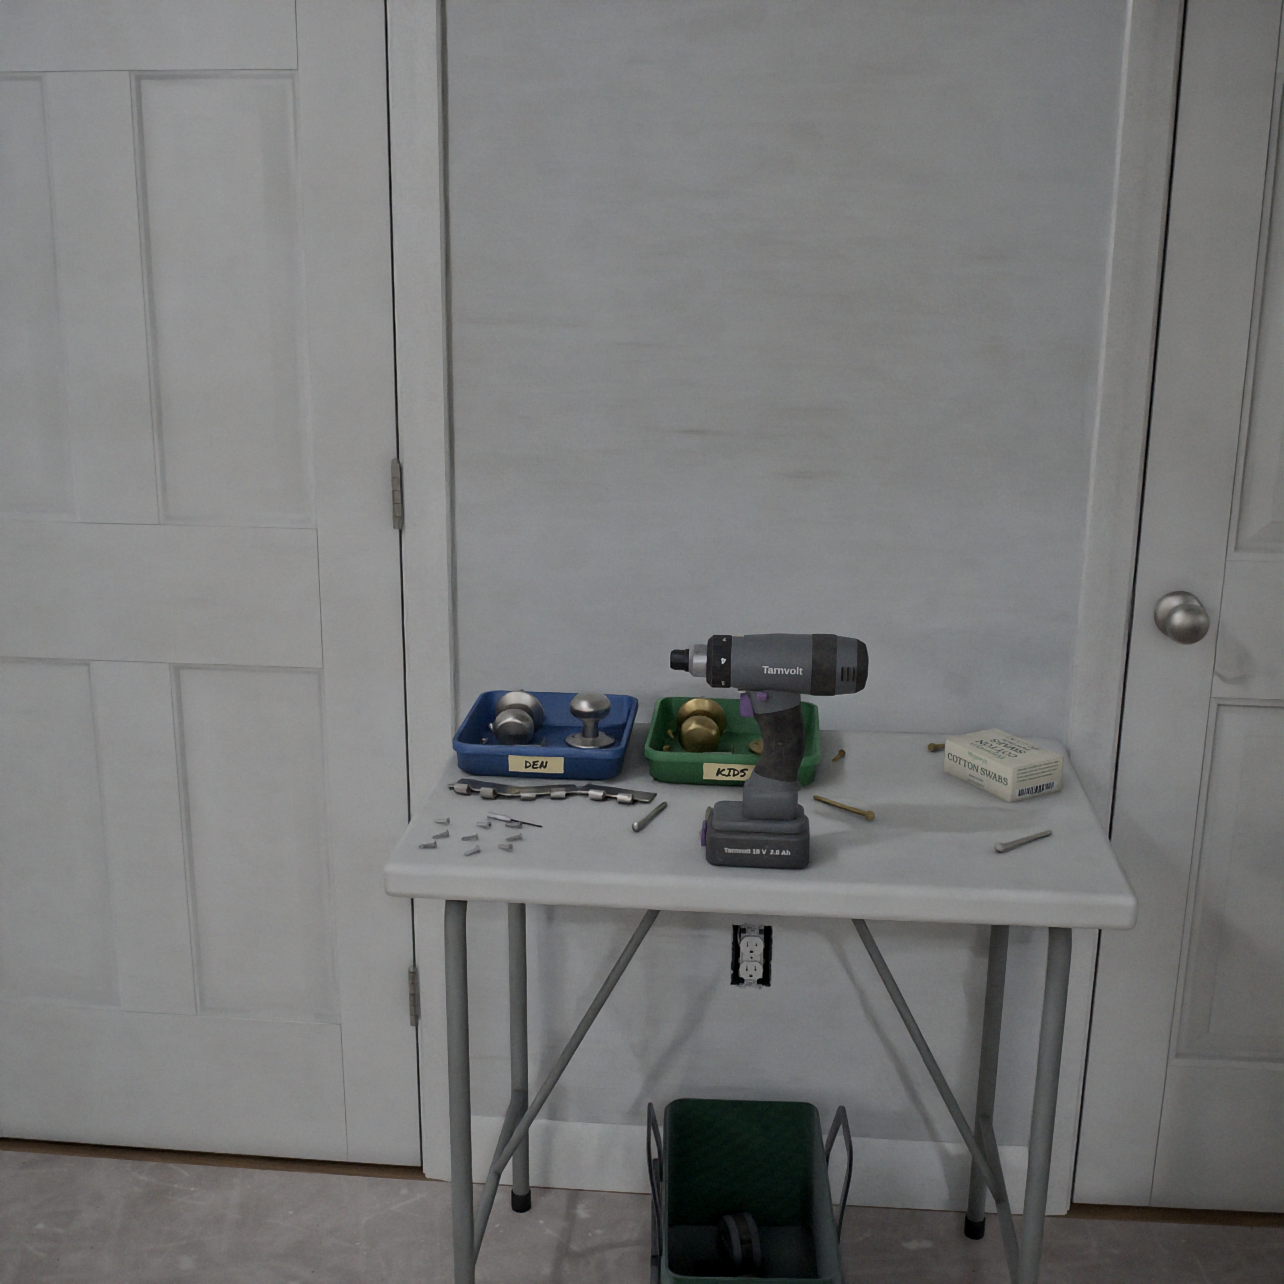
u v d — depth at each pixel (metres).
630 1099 2.404
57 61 2.060
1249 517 2.096
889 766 2.049
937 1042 2.334
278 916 2.374
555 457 2.146
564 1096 2.412
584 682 2.229
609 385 2.114
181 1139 2.494
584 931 2.334
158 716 2.300
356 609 2.229
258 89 2.057
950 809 1.909
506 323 2.103
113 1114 2.492
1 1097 2.503
